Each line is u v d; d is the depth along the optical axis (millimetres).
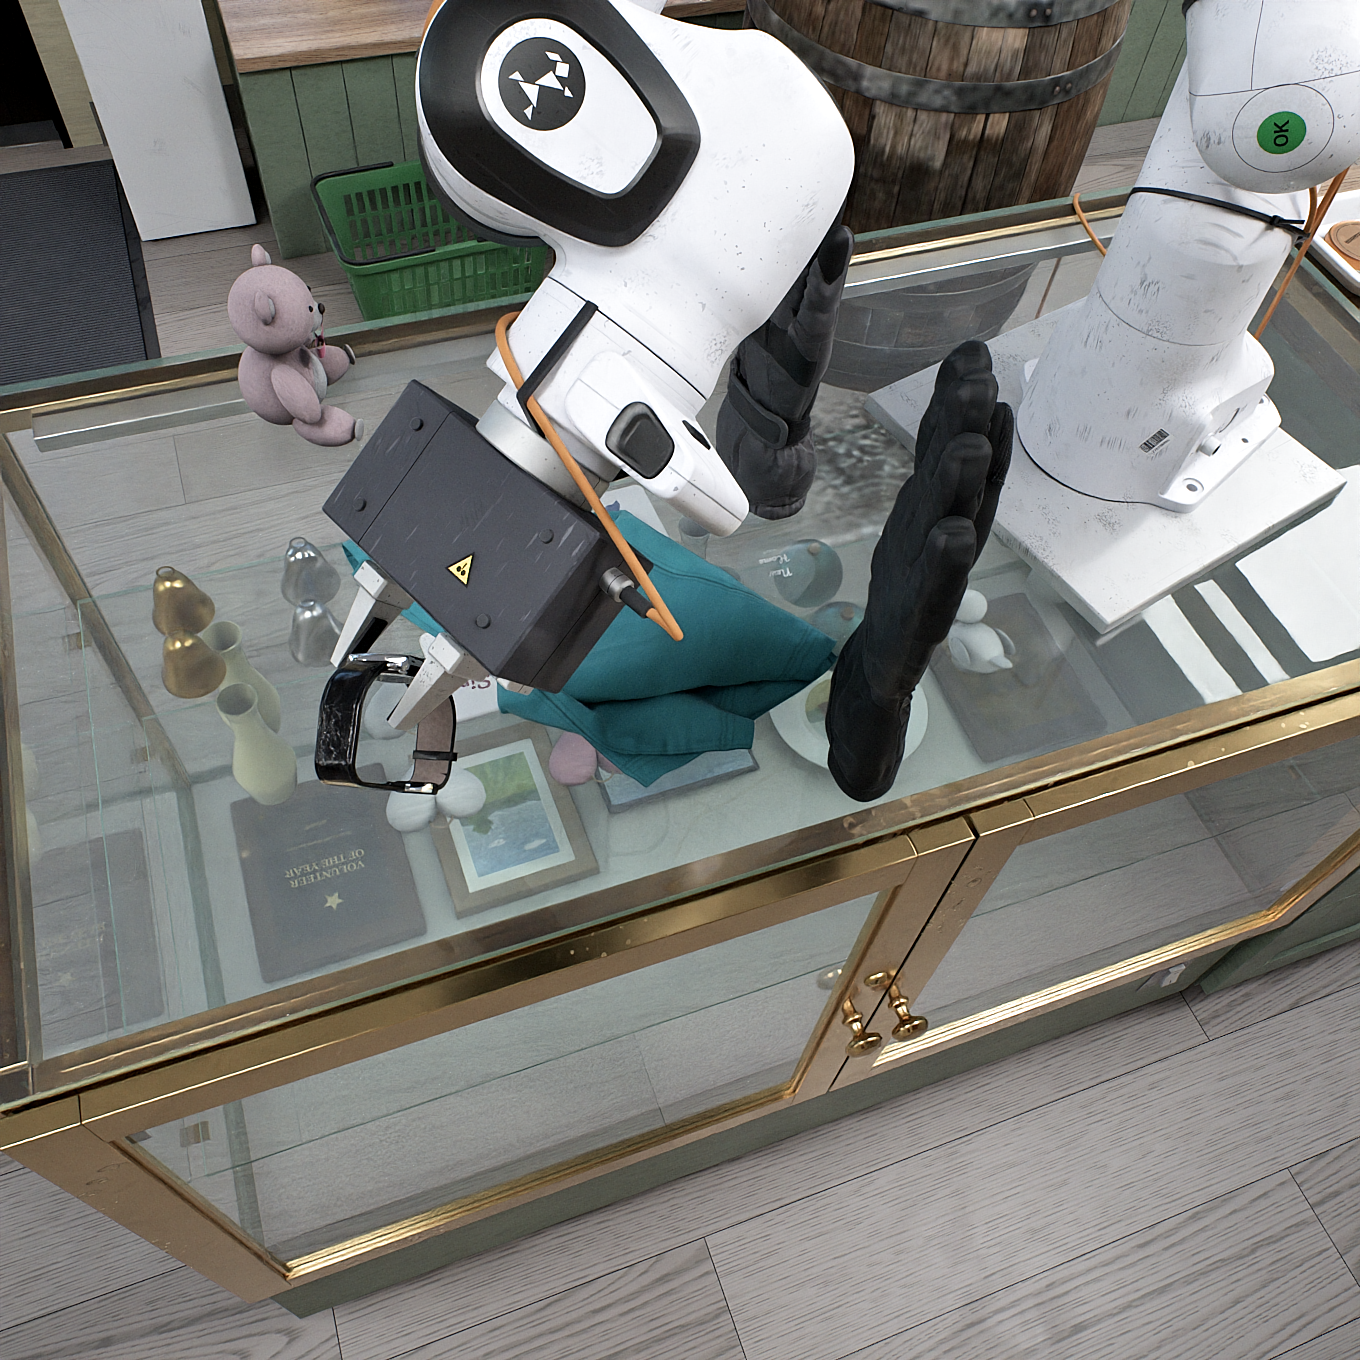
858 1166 1582
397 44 2279
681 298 494
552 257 2559
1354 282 1184
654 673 805
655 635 824
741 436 889
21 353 2352
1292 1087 1677
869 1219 1546
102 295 2464
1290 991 1758
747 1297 1486
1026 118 1934
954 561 589
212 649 1061
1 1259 1462
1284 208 770
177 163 2457
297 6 2315
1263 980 1765
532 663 516
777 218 491
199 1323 1435
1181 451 896
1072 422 916
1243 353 892
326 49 2241
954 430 603
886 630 666
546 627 507
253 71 2228
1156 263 799
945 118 1912
